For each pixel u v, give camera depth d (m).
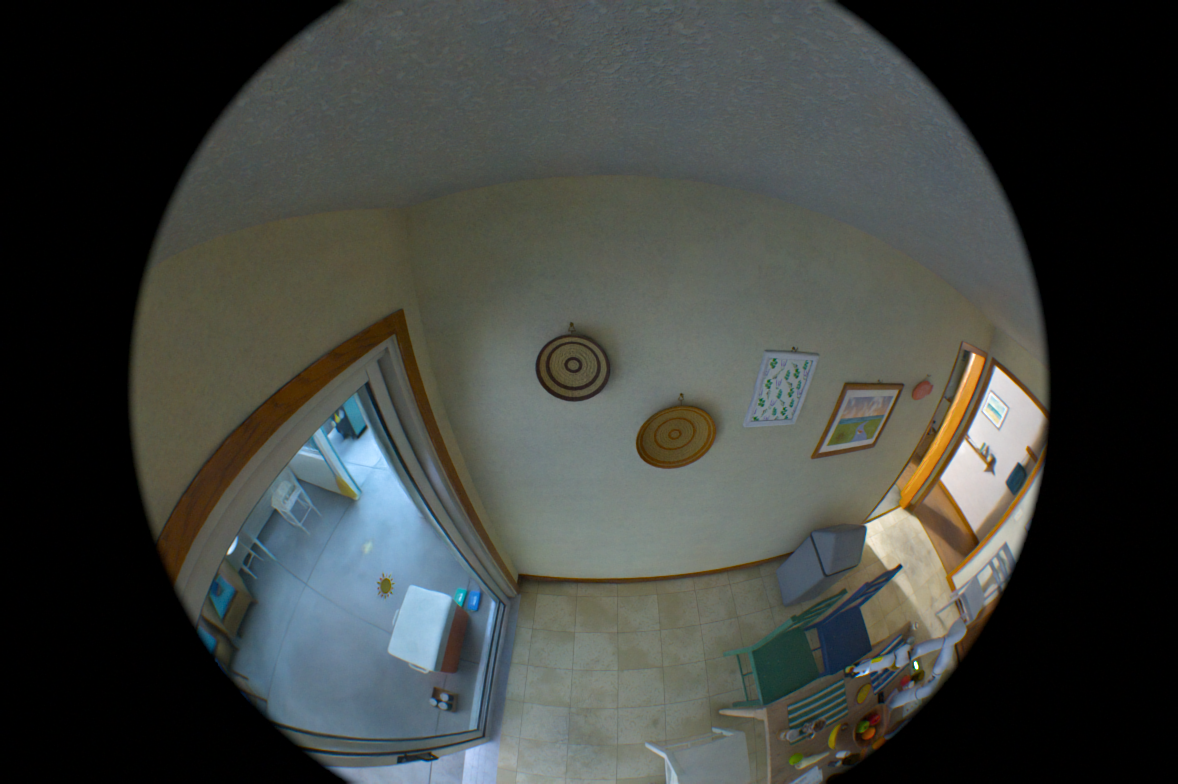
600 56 0.121
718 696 0.958
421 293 0.836
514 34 0.081
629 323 0.883
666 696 1.041
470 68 0.115
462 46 0.081
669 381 0.985
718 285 0.802
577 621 1.611
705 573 1.840
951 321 0.669
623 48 0.107
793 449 1.151
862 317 0.788
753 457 1.173
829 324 0.825
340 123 0.112
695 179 0.614
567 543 1.573
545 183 0.666
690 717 0.860
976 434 1.110
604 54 0.118
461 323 0.894
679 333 0.893
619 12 0.061
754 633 1.326
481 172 0.500
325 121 0.094
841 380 0.945
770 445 1.136
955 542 0.913
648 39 0.091
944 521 1.253
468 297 0.848
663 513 1.386
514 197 0.687
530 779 0.452
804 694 0.478
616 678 1.206
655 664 1.275
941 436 1.389
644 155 0.444
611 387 1.005
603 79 0.163
